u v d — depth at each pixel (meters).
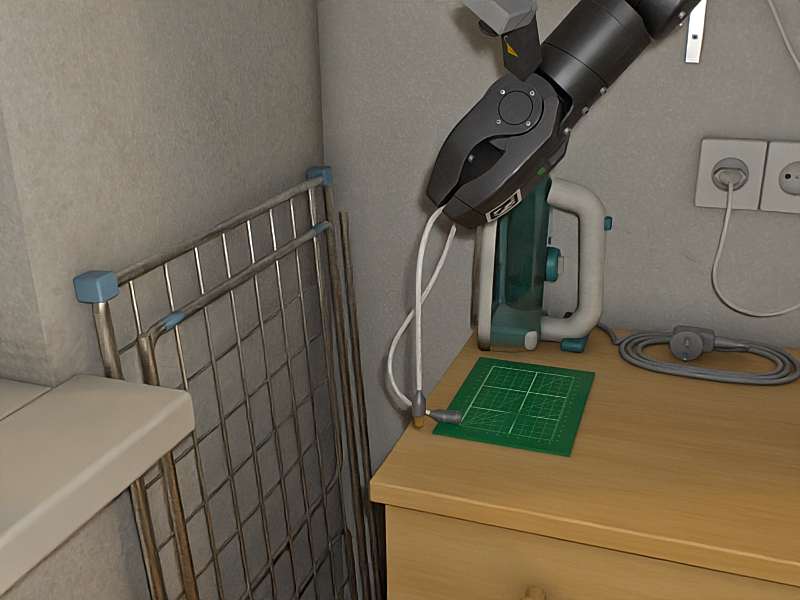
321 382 1.138
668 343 0.989
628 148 0.981
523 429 0.800
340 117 1.091
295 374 1.108
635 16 0.635
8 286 0.652
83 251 0.691
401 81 1.046
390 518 0.746
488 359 0.950
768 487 0.709
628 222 1.011
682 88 0.939
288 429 1.106
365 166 1.103
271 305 1.021
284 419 1.042
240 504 1.001
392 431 1.235
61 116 0.651
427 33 1.015
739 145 0.928
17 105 0.607
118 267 0.736
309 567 1.226
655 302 1.034
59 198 0.658
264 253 0.989
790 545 0.636
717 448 0.769
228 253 0.911
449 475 0.732
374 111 1.072
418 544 0.746
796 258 0.960
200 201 0.848
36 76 0.622
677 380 0.901
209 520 0.869
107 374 0.705
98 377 0.686
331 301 1.193
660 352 0.969
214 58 0.844
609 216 1.017
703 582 0.662
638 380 0.902
